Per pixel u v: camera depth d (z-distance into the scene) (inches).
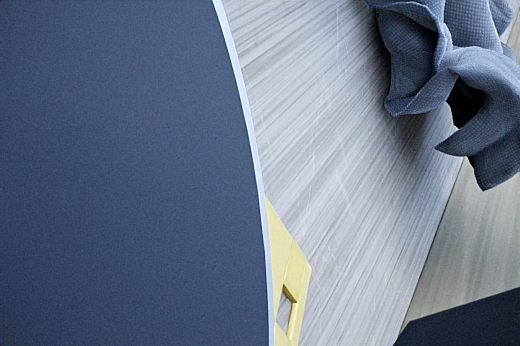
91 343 4.39
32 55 4.09
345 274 12.79
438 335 3.16
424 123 19.01
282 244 10.20
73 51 4.41
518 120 14.80
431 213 19.08
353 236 13.31
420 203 18.07
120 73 4.82
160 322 5.06
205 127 5.79
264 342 6.50
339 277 12.51
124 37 4.89
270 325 6.75
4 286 3.80
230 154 6.15
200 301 5.56
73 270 4.29
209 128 5.85
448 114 21.93
